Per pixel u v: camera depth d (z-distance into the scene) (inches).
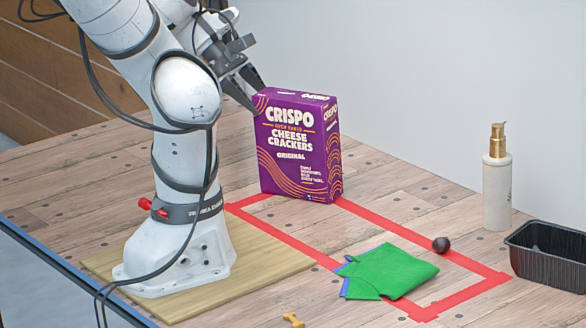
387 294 83.40
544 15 86.07
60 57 168.62
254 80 97.34
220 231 85.63
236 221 93.96
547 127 89.70
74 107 170.70
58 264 92.75
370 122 105.83
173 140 80.71
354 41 103.57
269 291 85.07
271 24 112.05
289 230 93.22
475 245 90.36
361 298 83.60
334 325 80.89
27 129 186.57
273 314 82.32
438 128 99.17
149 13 77.97
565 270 83.17
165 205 84.21
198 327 81.08
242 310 82.88
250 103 95.02
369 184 100.17
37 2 168.10
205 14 94.75
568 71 86.19
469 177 98.37
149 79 80.39
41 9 167.90
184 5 90.96
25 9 171.93
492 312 81.88
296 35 109.66
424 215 94.93
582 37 84.11
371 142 106.72
